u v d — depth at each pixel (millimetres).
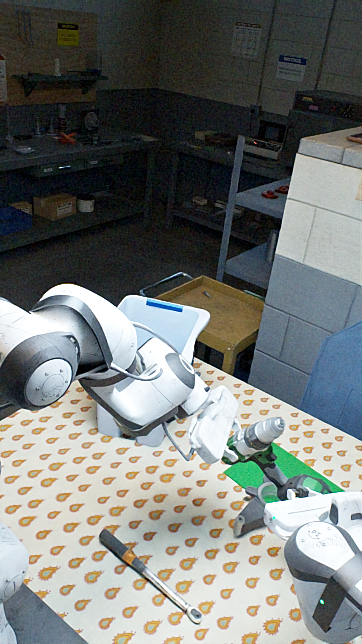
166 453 1535
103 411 1521
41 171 3975
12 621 1030
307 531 749
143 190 6171
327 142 1627
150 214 5274
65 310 736
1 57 4141
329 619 714
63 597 1130
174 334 1653
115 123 5404
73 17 4511
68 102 4815
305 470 1530
